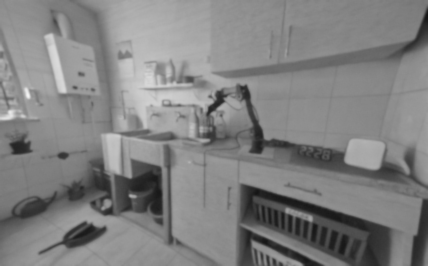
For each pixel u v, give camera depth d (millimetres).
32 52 1905
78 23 2196
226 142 1303
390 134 968
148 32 1919
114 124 2566
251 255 1213
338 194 760
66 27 1992
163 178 1336
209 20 1524
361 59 1010
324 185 779
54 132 2069
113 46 2267
